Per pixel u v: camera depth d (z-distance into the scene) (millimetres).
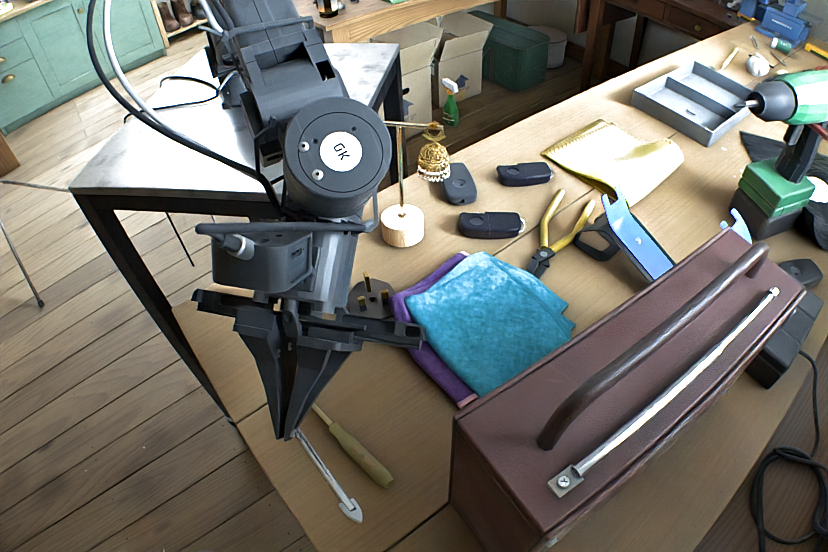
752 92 391
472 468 264
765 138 683
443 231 565
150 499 1208
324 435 414
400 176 504
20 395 1417
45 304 1682
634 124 704
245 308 331
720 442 384
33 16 2354
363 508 372
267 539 1146
